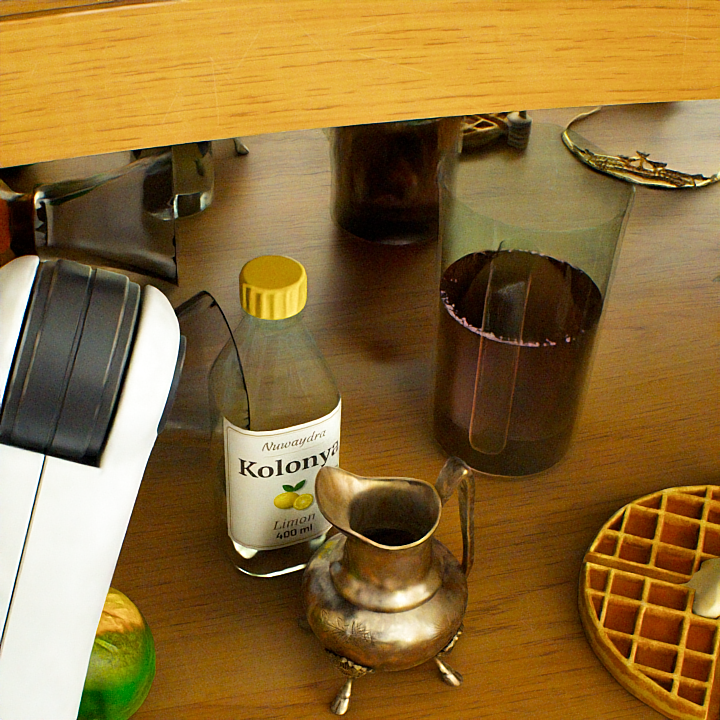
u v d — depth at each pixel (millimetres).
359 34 429
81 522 465
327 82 440
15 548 457
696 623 711
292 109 444
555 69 453
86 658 490
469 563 681
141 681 650
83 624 477
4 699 465
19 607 459
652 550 746
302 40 426
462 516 658
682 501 778
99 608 485
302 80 437
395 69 441
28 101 420
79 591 469
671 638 707
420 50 438
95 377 445
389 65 440
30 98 420
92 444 463
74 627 473
